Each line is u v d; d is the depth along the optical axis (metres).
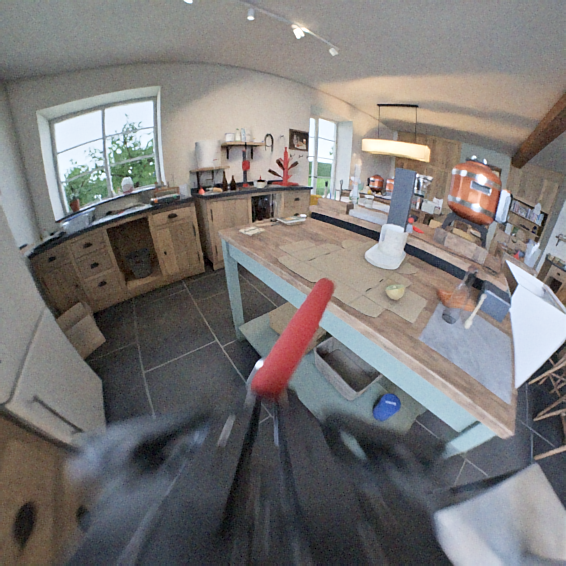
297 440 0.051
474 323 0.393
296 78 1.838
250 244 0.806
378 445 0.050
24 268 0.415
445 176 3.269
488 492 0.135
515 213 2.112
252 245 0.796
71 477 0.257
